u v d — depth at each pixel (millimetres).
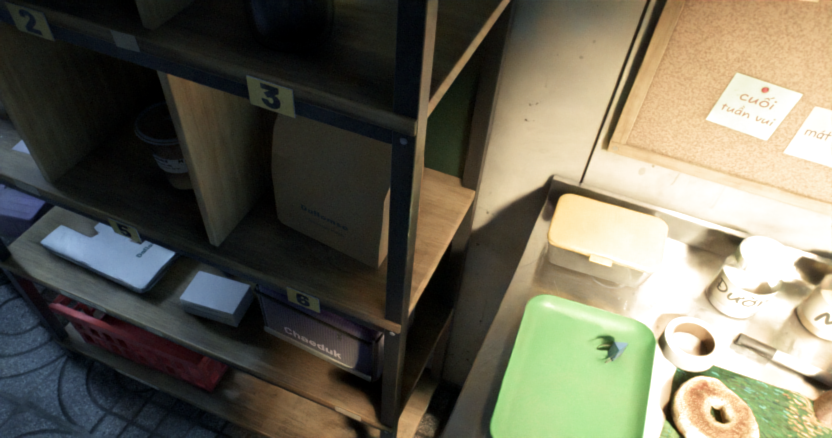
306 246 947
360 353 1108
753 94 773
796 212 883
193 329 1251
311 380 1191
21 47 870
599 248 888
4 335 1708
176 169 964
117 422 1565
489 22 708
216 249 935
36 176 1016
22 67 882
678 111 830
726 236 941
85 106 1011
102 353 1578
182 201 995
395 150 624
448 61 646
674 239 985
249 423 1477
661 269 948
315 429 1475
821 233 891
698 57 769
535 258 951
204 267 1351
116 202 987
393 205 687
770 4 696
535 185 1039
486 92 889
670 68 793
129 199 992
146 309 1276
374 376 1168
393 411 1085
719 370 839
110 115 1068
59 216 1425
